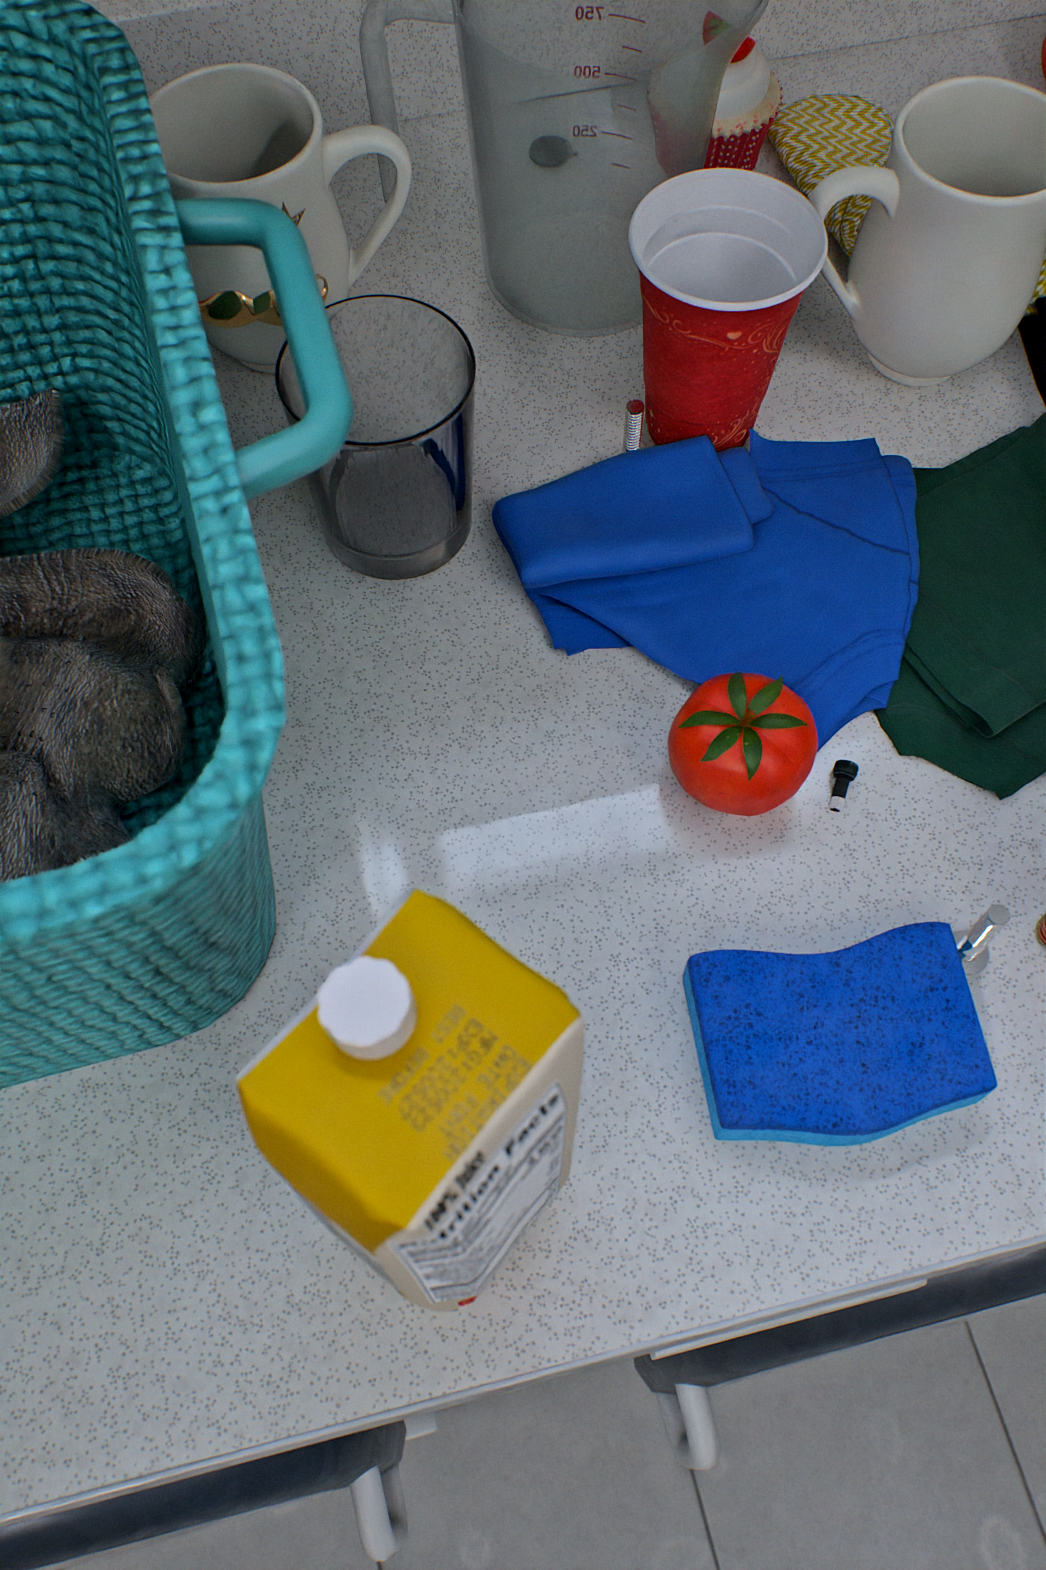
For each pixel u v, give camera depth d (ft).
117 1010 1.411
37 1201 1.557
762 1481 4.075
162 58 2.169
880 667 1.846
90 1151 1.583
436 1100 0.981
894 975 1.585
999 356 2.133
